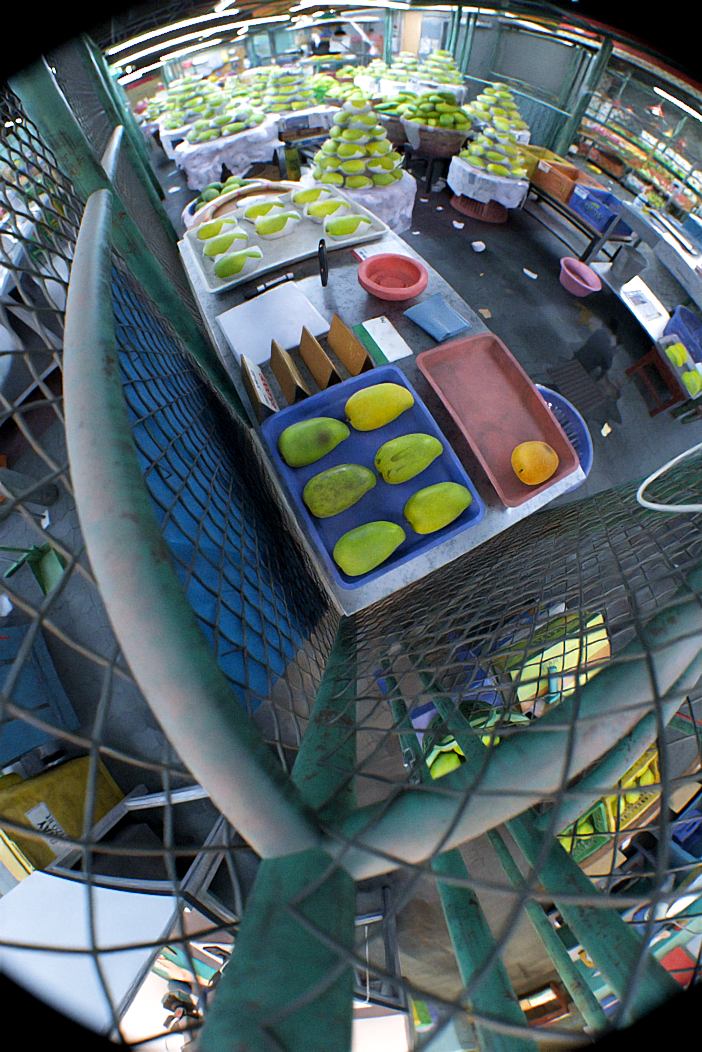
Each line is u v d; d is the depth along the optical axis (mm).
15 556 1324
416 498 546
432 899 1062
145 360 430
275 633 460
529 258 1580
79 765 1007
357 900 1069
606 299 1553
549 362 1456
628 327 1523
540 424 614
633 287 1394
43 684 1098
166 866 972
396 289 611
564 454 591
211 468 521
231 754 134
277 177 1475
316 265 686
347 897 96
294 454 555
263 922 67
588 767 1178
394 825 131
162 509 301
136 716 1227
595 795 78
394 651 1206
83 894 262
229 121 806
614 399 1436
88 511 143
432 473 609
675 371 1096
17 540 1337
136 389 324
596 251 1286
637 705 107
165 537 283
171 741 136
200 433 573
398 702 708
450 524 593
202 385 749
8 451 1416
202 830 1139
